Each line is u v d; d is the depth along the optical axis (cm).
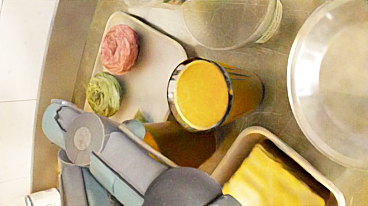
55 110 10.0
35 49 53.0
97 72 55.0
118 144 8.3
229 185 31.8
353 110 25.1
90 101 51.6
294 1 28.7
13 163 64.3
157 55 44.2
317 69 27.6
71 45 57.4
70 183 9.5
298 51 25.5
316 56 26.9
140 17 46.6
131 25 48.2
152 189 6.9
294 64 25.9
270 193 28.4
